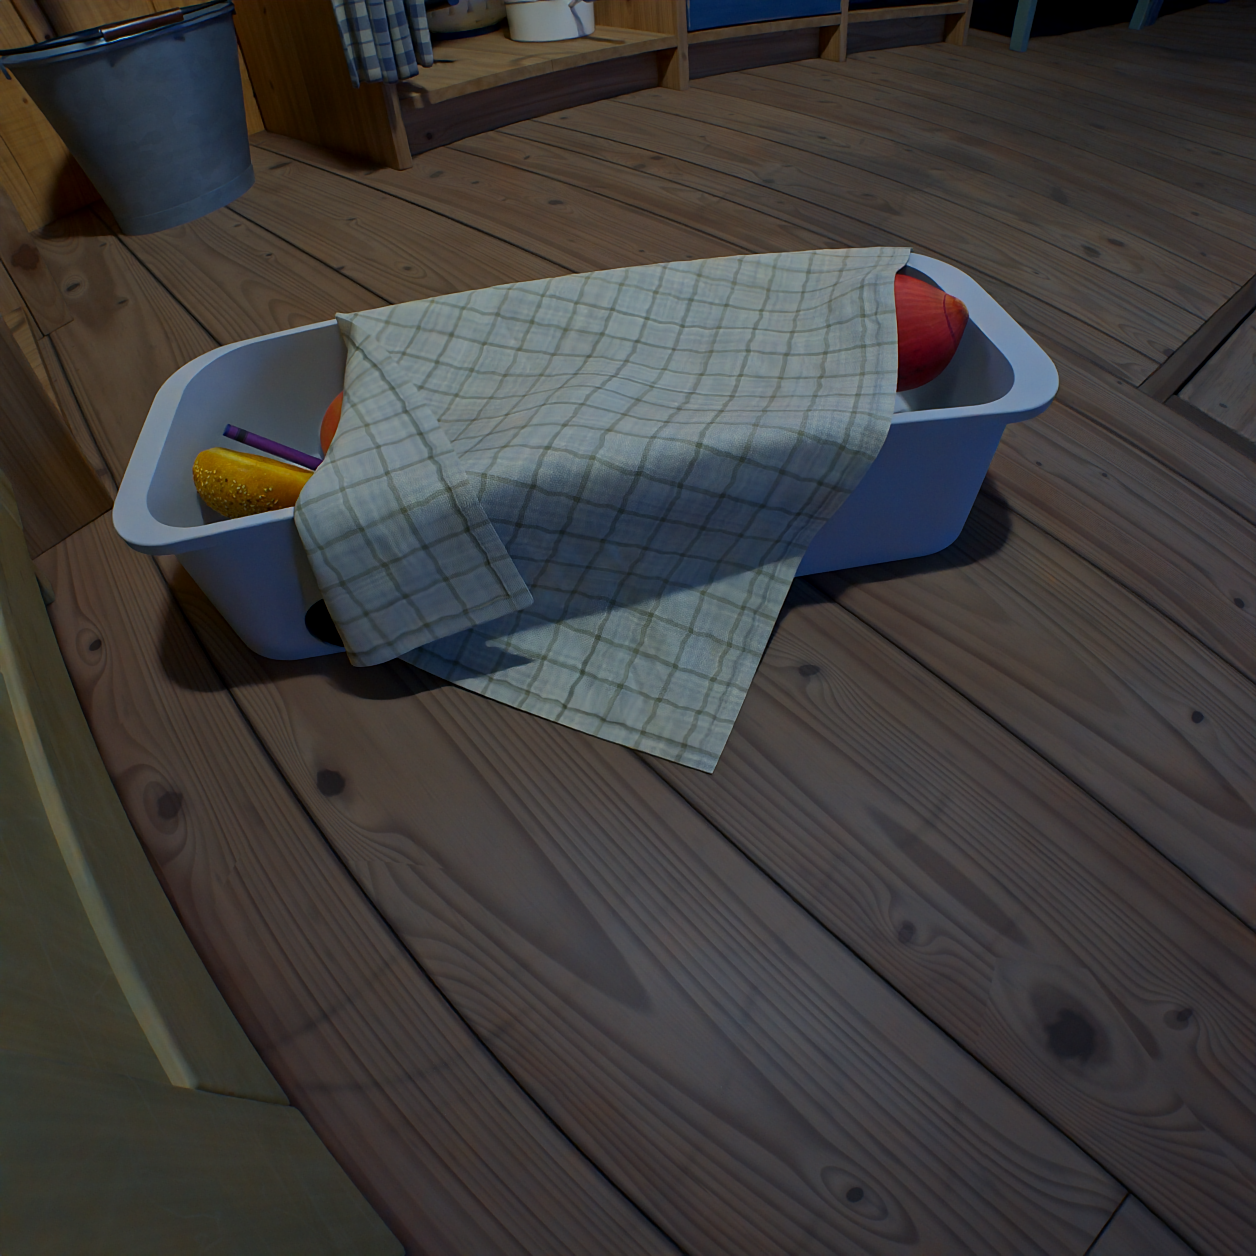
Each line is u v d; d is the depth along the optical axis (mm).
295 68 941
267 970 327
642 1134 278
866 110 1002
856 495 396
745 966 321
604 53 957
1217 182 871
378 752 397
